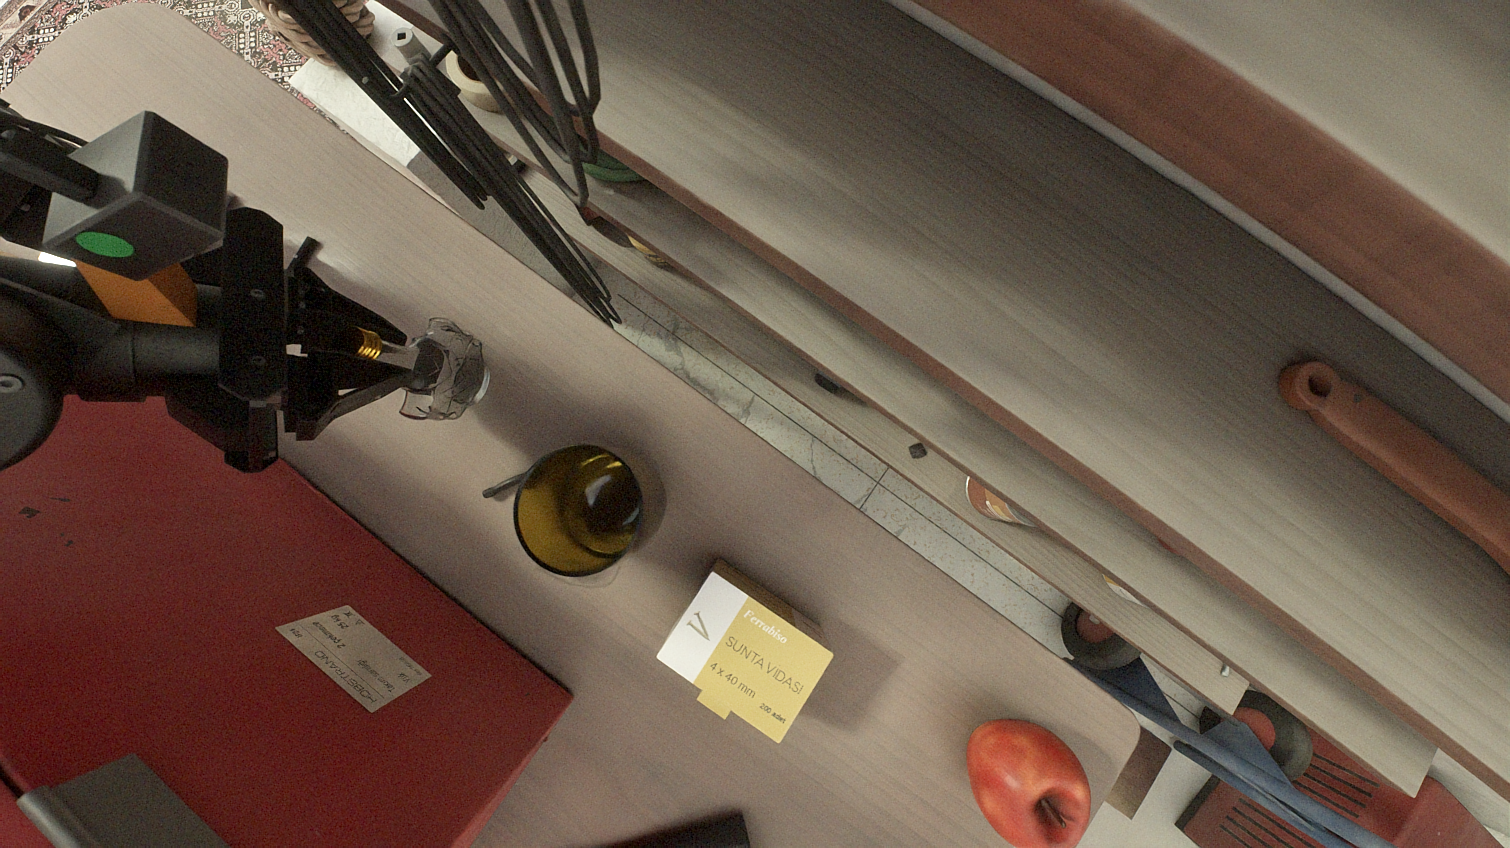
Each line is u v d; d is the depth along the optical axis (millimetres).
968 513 582
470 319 338
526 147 446
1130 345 241
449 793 189
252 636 193
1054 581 570
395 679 221
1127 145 259
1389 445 218
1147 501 229
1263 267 248
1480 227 74
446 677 243
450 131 330
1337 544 226
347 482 321
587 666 304
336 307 245
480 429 326
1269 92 78
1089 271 247
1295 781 813
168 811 127
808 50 267
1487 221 74
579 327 337
